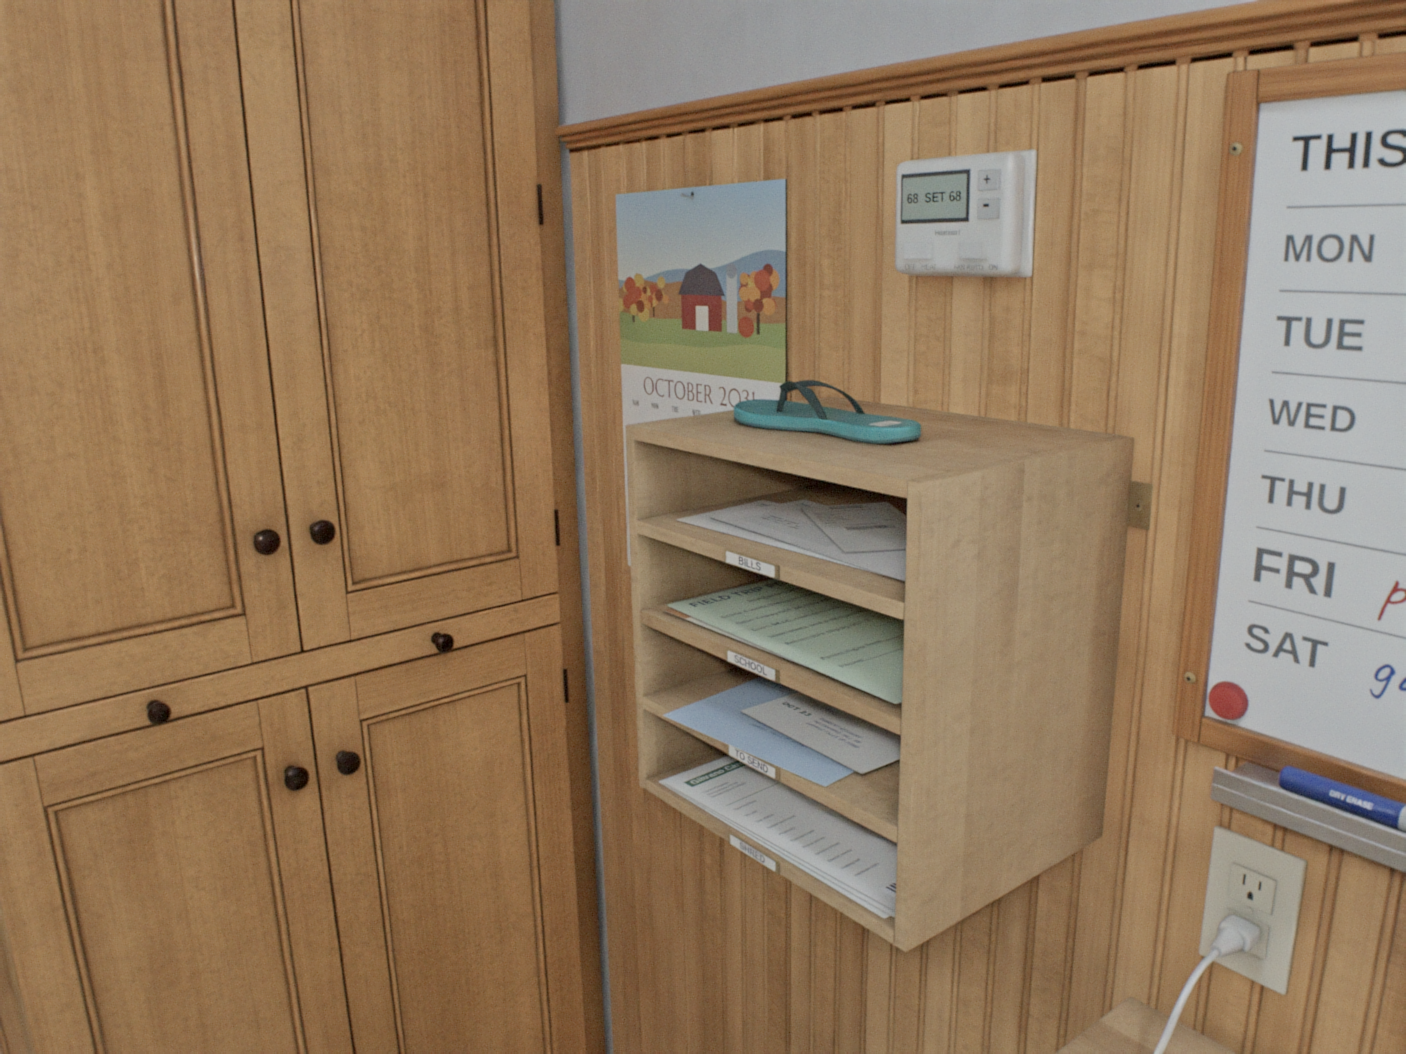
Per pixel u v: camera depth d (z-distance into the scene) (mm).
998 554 753
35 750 1132
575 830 1618
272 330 1206
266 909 1329
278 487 1241
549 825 1562
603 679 1536
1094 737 878
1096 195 825
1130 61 779
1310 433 718
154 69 1091
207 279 1155
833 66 1027
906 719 735
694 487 989
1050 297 872
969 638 750
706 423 941
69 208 1068
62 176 1059
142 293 1124
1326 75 665
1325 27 672
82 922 1198
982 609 753
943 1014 1106
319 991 1386
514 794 1523
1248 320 738
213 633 1226
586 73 1346
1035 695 814
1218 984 851
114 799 1197
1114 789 900
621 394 1381
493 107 1315
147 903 1239
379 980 1437
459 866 1489
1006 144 879
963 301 940
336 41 1195
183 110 1115
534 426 1430
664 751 1024
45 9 1023
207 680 1231
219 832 1277
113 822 1200
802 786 835
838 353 1070
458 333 1349
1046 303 876
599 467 1452
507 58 1314
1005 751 803
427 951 1482
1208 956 785
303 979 1369
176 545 1191
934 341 973
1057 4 834
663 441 904
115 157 1085
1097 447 804
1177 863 864
